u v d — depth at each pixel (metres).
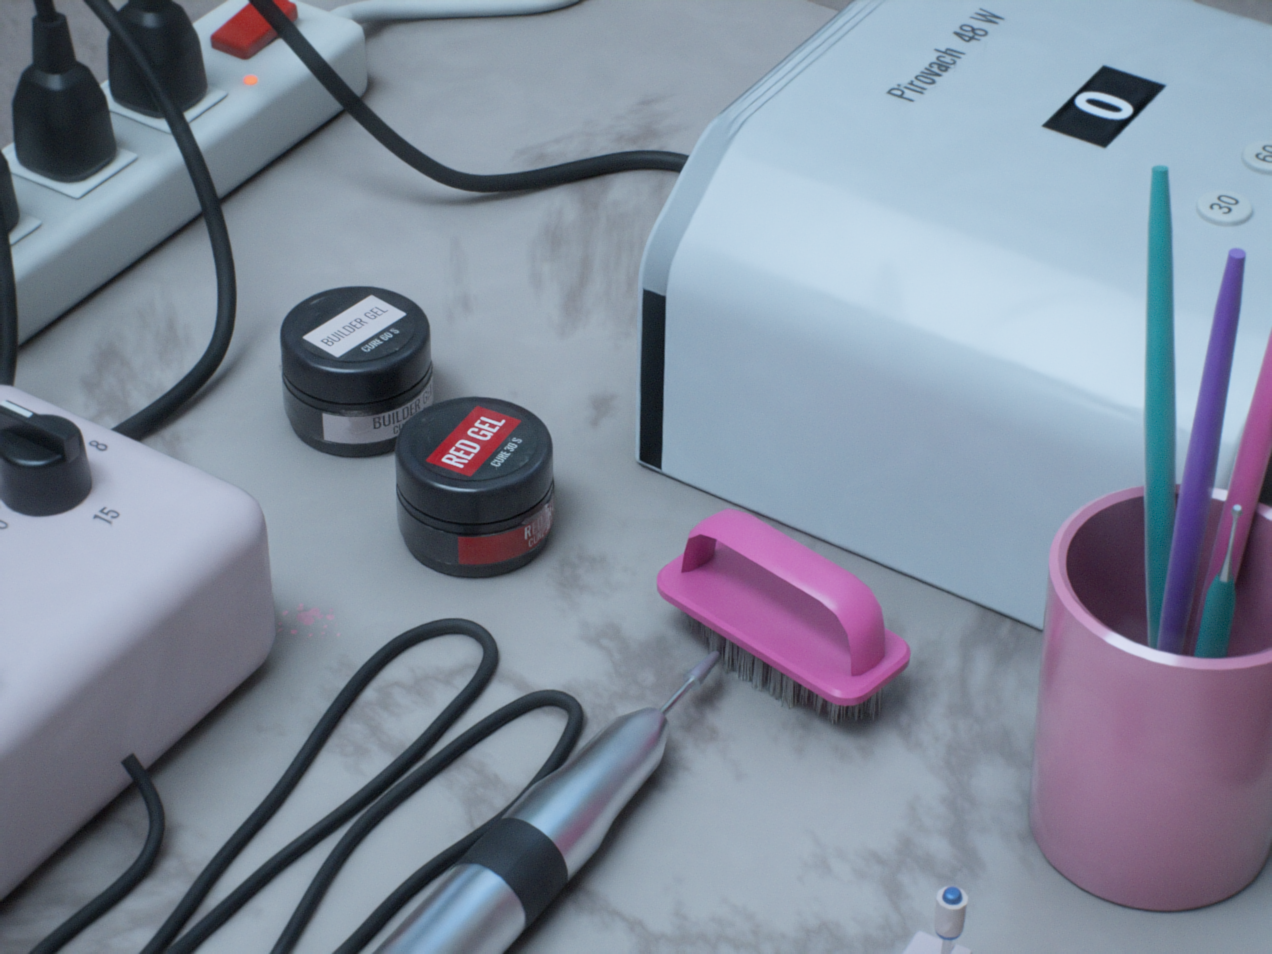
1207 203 0.807
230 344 0.923
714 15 1.082
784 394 0.829
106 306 0.937
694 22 1.078
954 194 0.813
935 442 0.807
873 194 0.816
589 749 0.759
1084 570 0.740
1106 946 0.735
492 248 0.965
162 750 0.772
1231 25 0.885
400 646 0.812
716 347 0.834
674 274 0.830
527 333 0.929
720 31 1.073
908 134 0.836
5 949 0.729
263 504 0.863
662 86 1.044
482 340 0.926
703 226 0.829
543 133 1.019
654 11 1.084
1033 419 0.785
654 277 0.834
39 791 0.728
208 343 0.923
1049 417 0.782
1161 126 0.841
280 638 0.818
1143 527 0.743
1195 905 0.743
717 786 0.776
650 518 0.861
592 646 0.818
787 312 0.815
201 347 0.921
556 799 0.741
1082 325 0.785
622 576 0.841
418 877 0.745
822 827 0.766
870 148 0.830
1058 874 0.754
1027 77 0.860
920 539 0.830
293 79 0.992
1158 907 0.742
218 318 0.905
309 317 0.878
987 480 0.804
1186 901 0.741
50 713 0.721
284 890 0.746
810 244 0.817
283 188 0.990
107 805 0.768
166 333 0.927
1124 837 0.729
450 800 0.771
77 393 0.902
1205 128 0.841
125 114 0.966
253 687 0.803
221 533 0.765
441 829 0.763
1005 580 0.820
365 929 0.731
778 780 0.779
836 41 0.874
